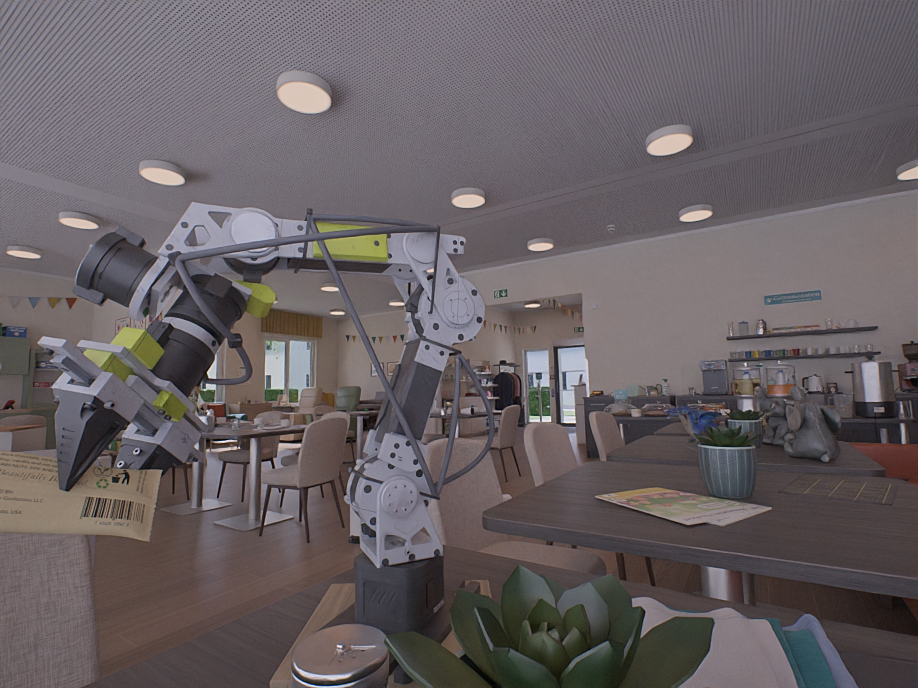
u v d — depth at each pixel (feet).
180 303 1.449
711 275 21.520
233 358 36.519
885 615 6.584
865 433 16.646
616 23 9.442
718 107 12.341
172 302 23.461
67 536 2.621
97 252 1.345
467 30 9.545
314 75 10.621
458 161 14.993
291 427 12.783
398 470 1.681
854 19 9.391
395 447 1.661
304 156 14.450
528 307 41.890
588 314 24.570
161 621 6.912
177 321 1.403
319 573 8.682
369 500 1.623
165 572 8.859
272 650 1.643
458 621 0.886
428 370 1.756
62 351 1.067
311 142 13.654
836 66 10.795
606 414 11.570
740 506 3.358
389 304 39.028
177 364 1.351
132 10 8.806
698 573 8.278
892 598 7.096
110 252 1.369
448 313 1.800
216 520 12.536
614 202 18.585
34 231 20.252
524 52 10.188
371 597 1.636
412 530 1.658
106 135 12.999
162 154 14.108
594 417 10.805
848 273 18.782
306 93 10.922
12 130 12.617
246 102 11.705
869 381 11.580
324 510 13.402
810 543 2.614
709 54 10.347
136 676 1.499
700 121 12.985
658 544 2.710
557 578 2.223
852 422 11.505
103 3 8.633
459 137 13.571
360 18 9.155
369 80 10.995
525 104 12.060
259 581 8.356
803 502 3.524
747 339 20.546
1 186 15.906
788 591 7.453
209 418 11.911
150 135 13.079
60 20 8.982
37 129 12.607
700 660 0.709
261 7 8.829
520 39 9.804
